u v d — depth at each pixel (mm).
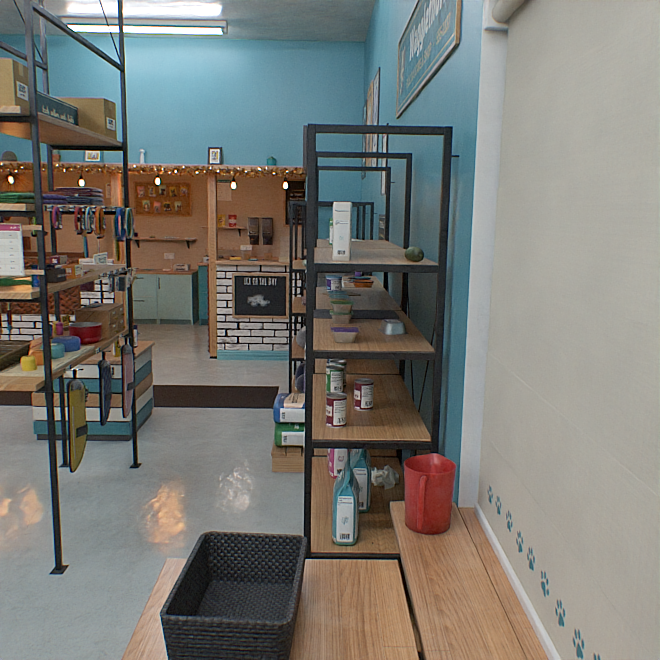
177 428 5169
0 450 4640
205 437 4975
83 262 7391
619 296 1082
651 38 992
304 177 9974
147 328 9479
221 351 7567
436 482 1819
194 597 1453
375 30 5606
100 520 3624
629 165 1058
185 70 7072
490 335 1890
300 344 5627
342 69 7093
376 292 3799
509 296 1705
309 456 2230
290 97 7133
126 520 3629
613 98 1119
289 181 9967
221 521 3636
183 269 9862
